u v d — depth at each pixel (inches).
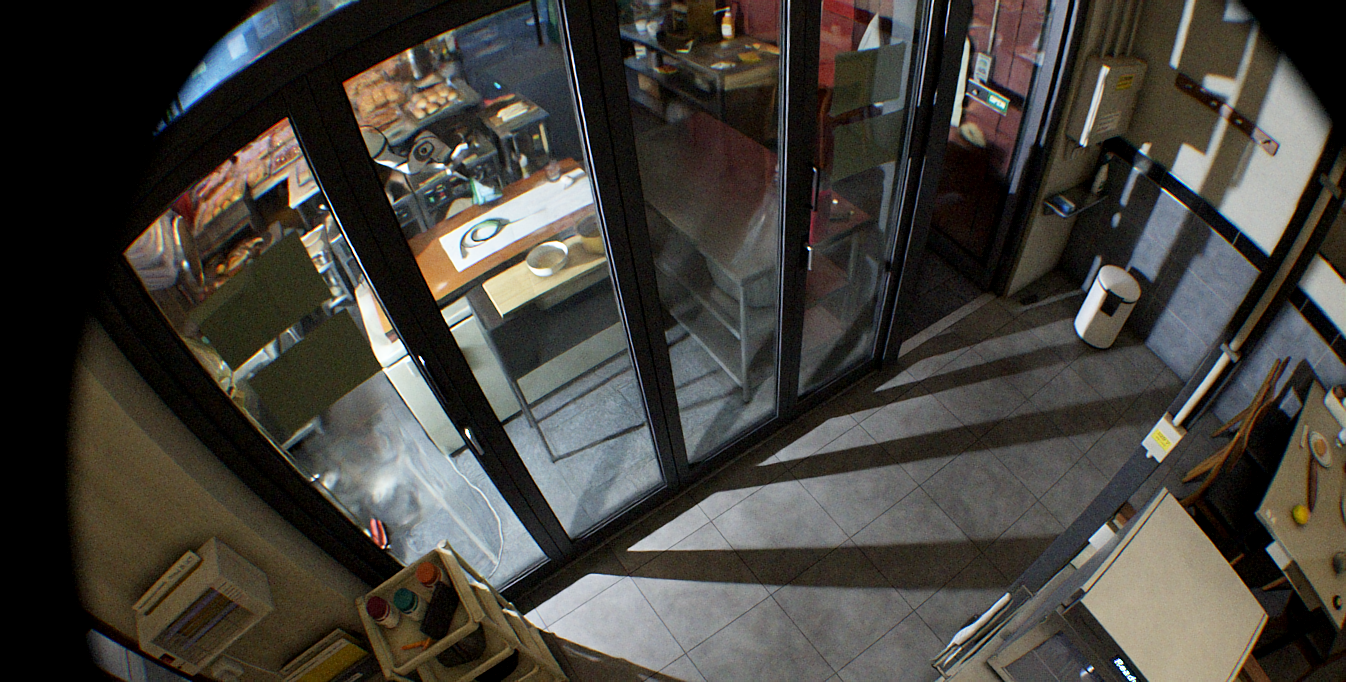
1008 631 58.42
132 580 33.36
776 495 105.07
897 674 89.49
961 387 115.88
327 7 226.88
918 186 80.61
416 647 59.81
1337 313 70.62
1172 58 73.03
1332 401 76.75
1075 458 107.63
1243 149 72.39
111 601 31.79
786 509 103.75
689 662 91.24
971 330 123.35
